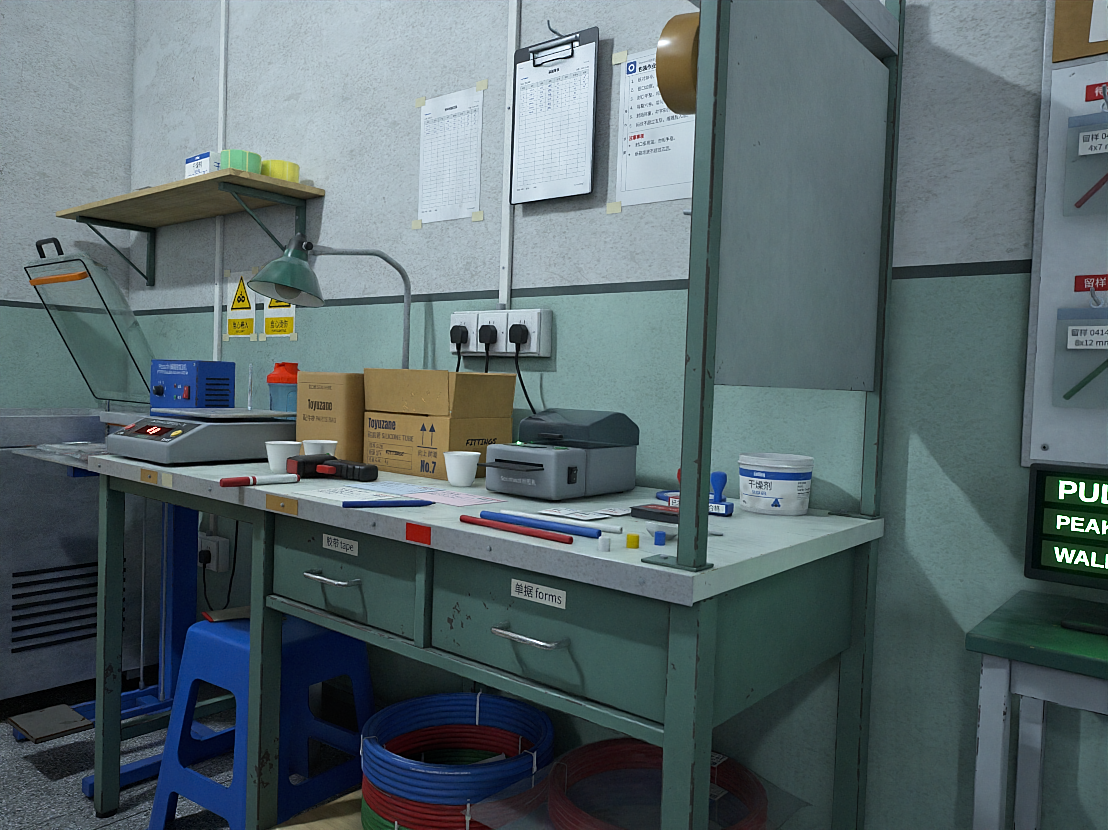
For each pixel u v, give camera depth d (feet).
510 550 3.409
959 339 4.208
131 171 10.003
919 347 4.329
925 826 4.320
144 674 8.973
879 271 4.322
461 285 6.461
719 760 4.573
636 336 5.438
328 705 7.561
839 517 4.355
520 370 6.078
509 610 3.584
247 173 6.968
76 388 9.663
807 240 3.614
